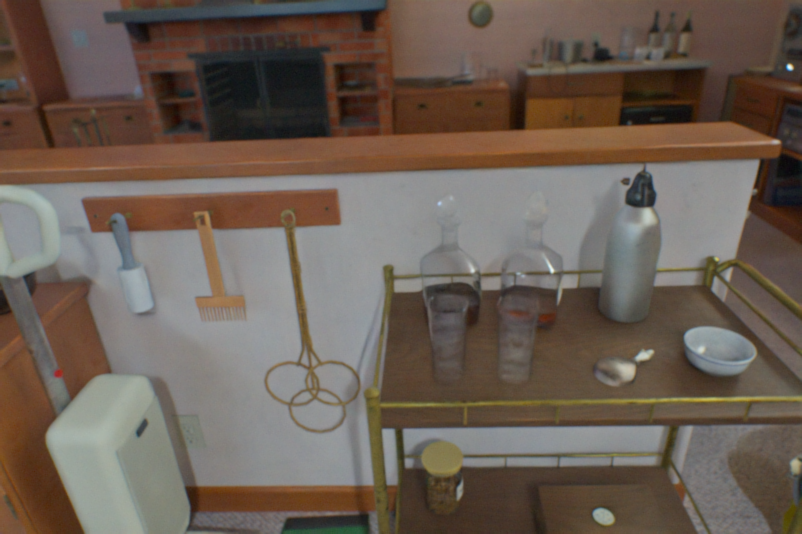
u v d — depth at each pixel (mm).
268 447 1494
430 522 1300
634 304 1030
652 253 984
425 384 915
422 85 3835
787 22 3276
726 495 1566
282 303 1285
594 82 3680
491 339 1026
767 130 3240
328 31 3507
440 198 1155
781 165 3230
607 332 1030
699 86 3706
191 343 1346
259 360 1363
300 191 1140
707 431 1794
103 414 1017
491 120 3865
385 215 1177
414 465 1506
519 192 1143
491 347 1003
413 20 4001
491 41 4046
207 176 1129
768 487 1584
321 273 1246
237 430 1470
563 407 849
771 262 2857
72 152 1257
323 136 4238
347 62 3588
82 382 1256
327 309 1289
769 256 2921
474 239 1195
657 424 824
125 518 1070
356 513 1569
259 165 1113
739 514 1508
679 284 1227
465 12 3965
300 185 1153
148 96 3729
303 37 3524
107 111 3929
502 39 4038
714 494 1571
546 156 1085
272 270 1247
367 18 3344
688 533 1242
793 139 3063
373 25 3418
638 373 915
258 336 1330
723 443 1744
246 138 3801
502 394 883
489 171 1125
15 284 936
